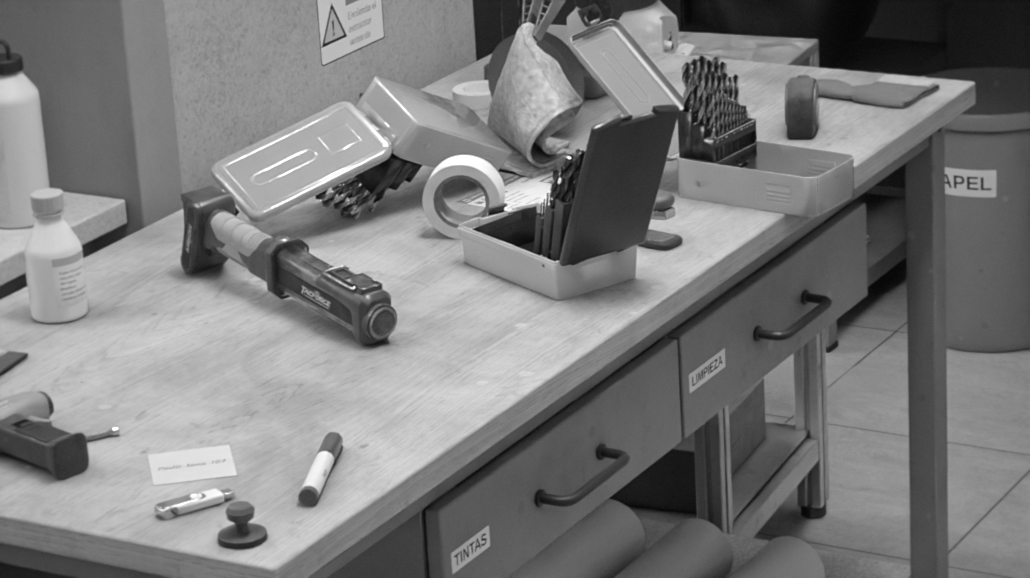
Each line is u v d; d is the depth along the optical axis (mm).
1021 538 4620
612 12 4295
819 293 3547
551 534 3035
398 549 2870
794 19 5494
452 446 2797
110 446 2840
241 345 3079
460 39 4110
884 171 3708
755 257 3327
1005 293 5316
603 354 3038
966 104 3824
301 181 3360
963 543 4614
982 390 5200
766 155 3490
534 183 3540
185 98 3575
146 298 3233
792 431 4681
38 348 3105
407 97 3455
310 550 2605
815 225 3546
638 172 3097
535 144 3646
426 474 2761
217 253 3283
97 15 3444
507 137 3608
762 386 4623
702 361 3293
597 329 3064
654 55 4049
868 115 3727
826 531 4685
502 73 3589
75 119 3511
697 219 3380
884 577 4052
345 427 2852
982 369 5293
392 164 3416
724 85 3449
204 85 3606
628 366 3163
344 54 3863
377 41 3928
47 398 2887
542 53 3540
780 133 3676
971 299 5332
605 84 3470
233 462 2785
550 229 3142
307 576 2606
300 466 2768
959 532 4653
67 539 2670
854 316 5581
